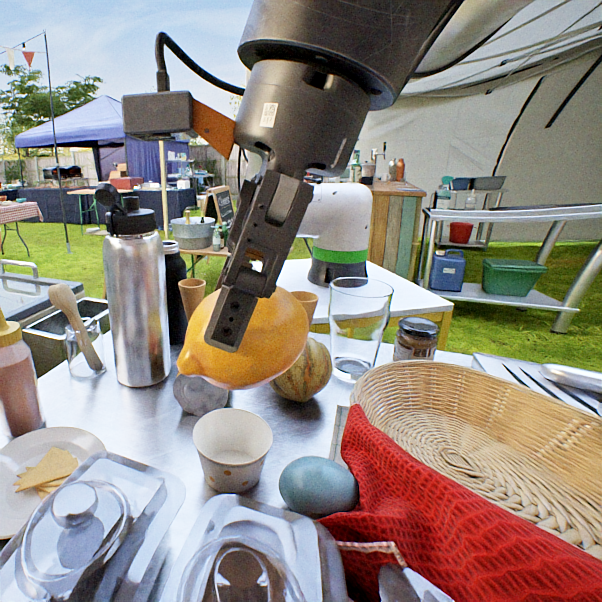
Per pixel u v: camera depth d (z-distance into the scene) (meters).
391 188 2.849
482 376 0.454
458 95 4.458
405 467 0.316
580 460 0.401
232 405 0.517
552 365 0.513
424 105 4.633
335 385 0.552
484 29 0.347
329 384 0.556
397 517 0.292
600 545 0.359
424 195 2.549
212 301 0.243
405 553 0.285
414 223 2.660
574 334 2.416
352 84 0.182
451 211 2.398
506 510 0.331
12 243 5.824
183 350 0.241
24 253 5.067
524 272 2.456
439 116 4.606
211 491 0.377
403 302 0.793
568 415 0.410
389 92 0.184
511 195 4.549
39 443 0.433
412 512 0.303
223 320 0.202
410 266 2.755
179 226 3.054
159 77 0.224
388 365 0.483
